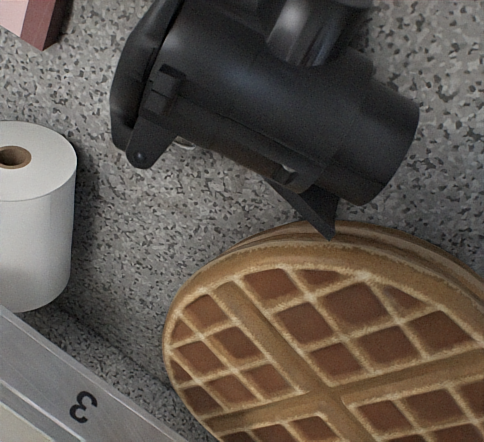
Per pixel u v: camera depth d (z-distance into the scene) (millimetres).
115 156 279
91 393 239
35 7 231
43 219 257
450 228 232
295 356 263
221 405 304
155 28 166
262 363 270
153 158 205
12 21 240
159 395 372
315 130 173
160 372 376
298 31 164
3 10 238
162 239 301
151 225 298
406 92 206
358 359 243
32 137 277
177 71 171
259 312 255
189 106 178
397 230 239
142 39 168
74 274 348
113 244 318
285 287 238
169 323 279
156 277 321
